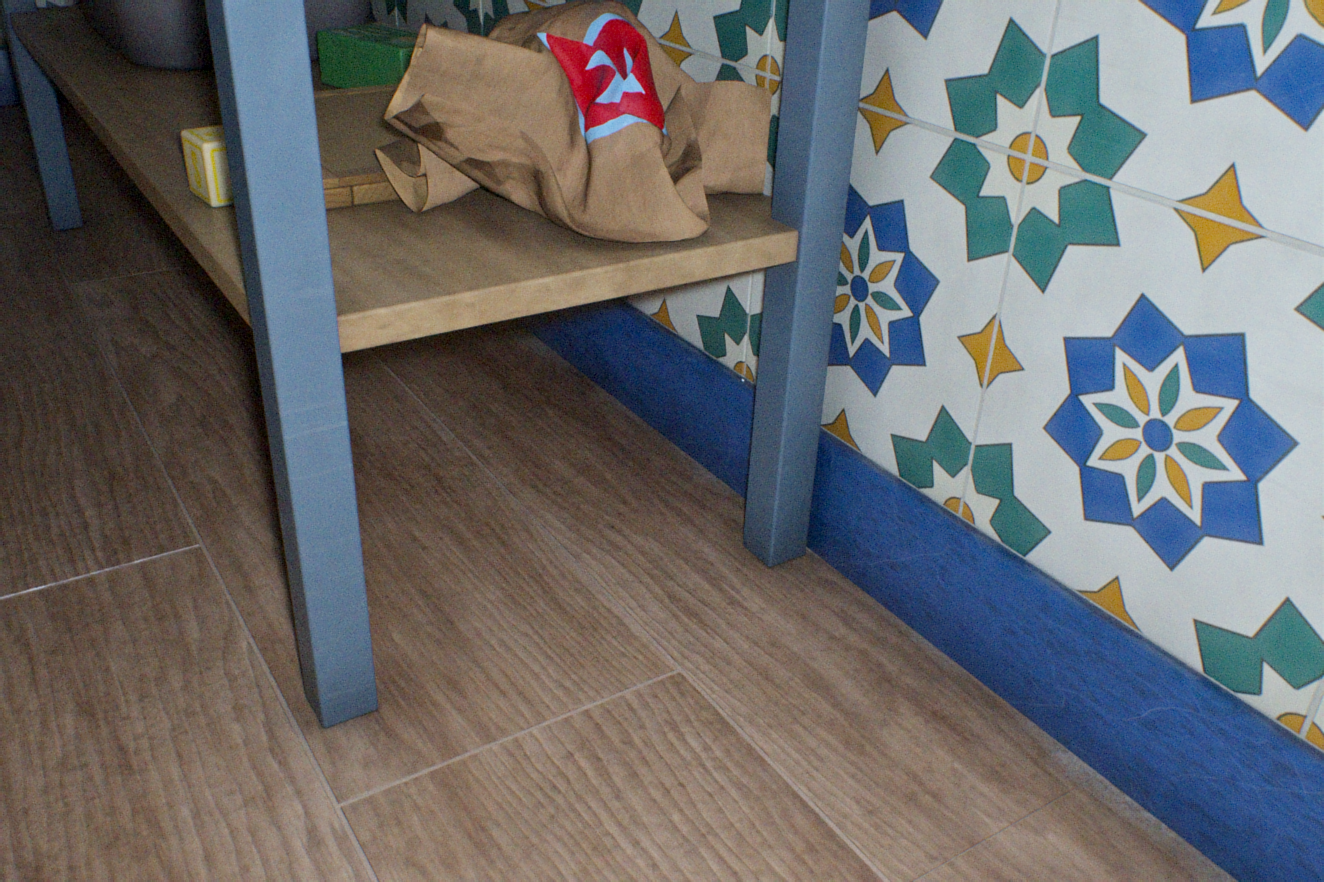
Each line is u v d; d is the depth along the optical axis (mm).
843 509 707
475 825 537
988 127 556
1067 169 525
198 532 741
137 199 1326
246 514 760
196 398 901
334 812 541
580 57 640
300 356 493
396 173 626
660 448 858
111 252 1174
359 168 641
